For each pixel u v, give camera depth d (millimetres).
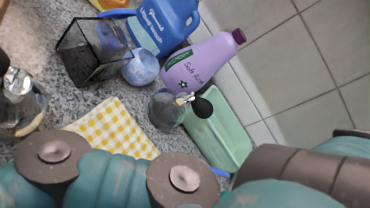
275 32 485
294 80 510
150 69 453
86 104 333
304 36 462
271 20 478
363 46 417
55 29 342
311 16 440
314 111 518
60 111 295
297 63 492
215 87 555
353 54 432
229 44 429
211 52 445
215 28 539
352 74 448
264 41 503
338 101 484
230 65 562
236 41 426
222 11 515
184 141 484
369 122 469
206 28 548
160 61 547
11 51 271
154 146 395
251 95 571
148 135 407
